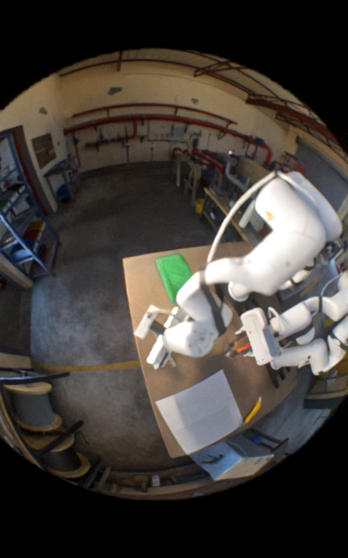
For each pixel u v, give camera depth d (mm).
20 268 1163
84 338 1192
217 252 775
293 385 344
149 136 2870
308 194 97
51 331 1179
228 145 3207
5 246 815
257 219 1701
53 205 2116
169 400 408
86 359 1090
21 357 835
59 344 1124
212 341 238
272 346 237
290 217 123
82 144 2515
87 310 1338
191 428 327
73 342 1158
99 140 2474
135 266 706
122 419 801
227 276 208
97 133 2365
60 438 307
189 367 482
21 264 1227
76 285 1470
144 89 1276
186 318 366
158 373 469
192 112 2119
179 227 1976
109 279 1526
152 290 646
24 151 838
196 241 1853
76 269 1573
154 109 2006
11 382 299
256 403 352
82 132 2152
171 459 491
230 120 2091
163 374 467
